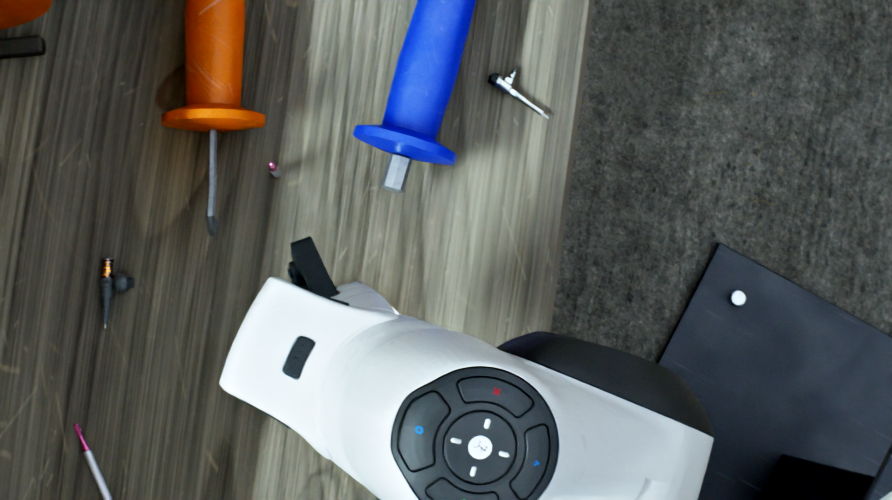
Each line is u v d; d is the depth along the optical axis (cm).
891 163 211.3
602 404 79.2
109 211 122.5
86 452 120.9
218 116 116.0
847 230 210.7
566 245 209.6
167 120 117.3
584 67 124.3
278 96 123.3
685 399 81.8
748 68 211.5
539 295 123.0
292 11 123.7
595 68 210.9
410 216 123.1
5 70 122.9
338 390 84.7
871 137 211.4
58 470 121.4
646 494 80.1
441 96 118.6
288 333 87.7
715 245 210.1
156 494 121.5
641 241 209.9
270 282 88.3
